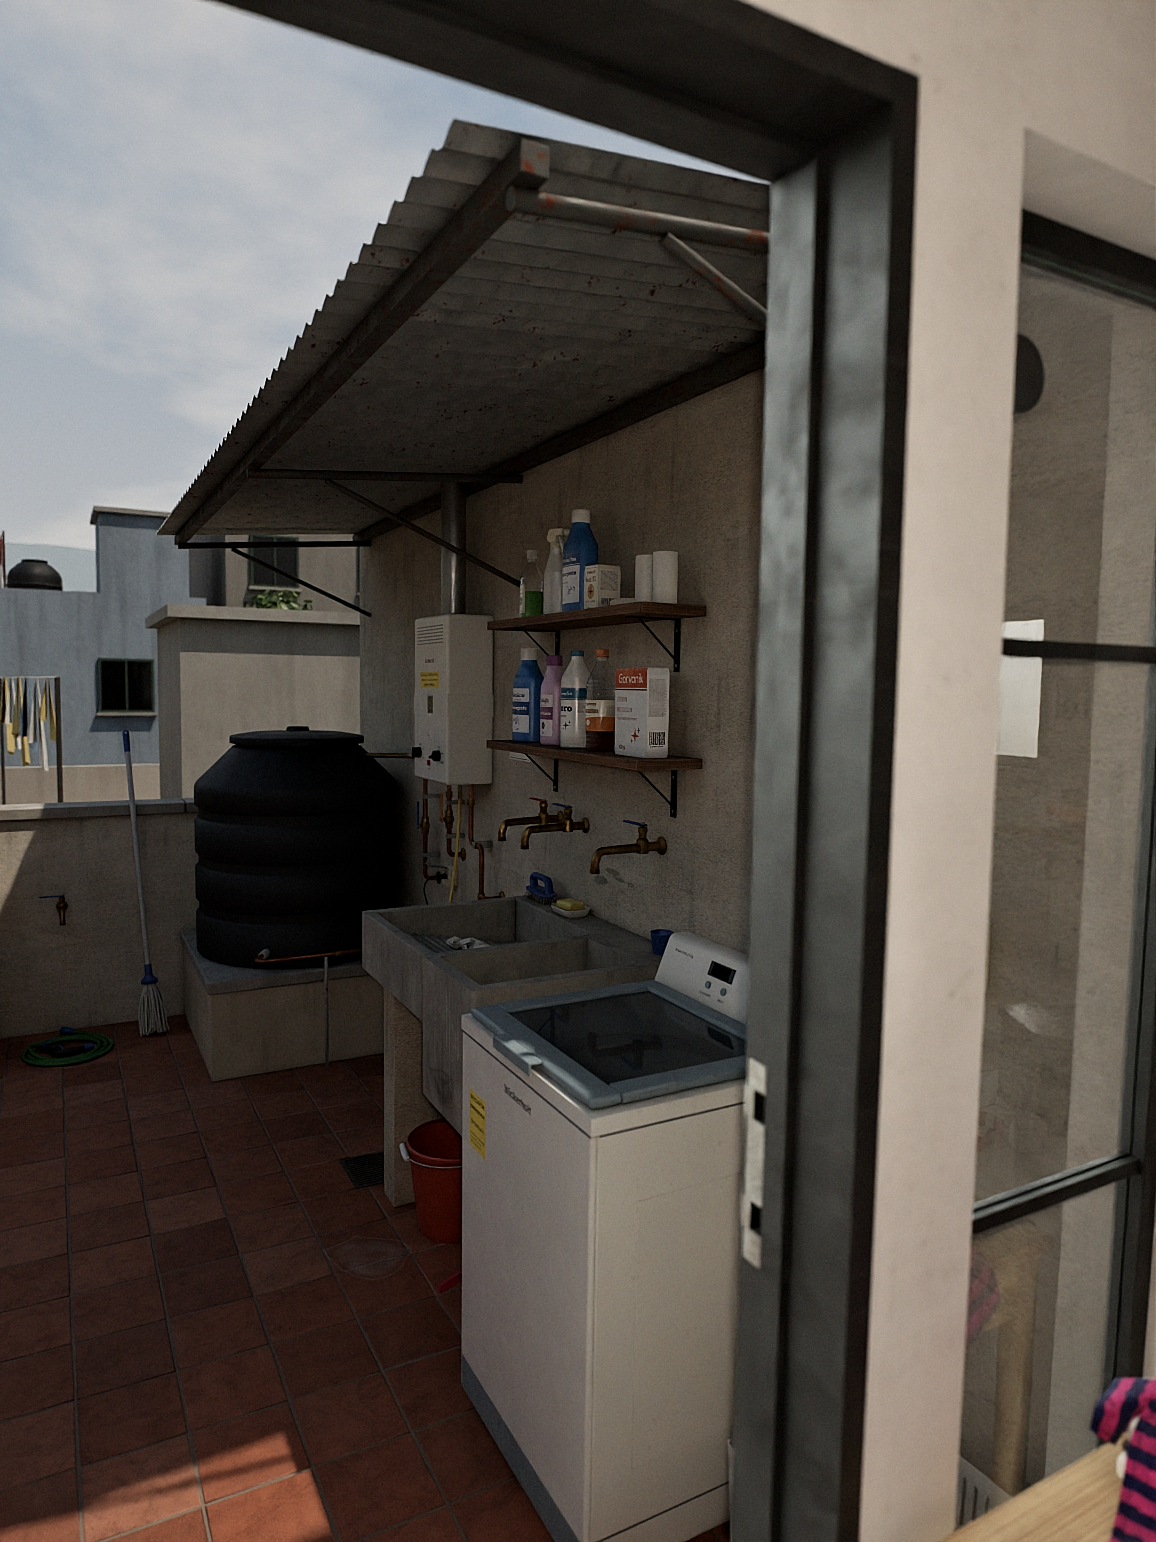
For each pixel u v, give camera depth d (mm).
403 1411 2077
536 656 2982
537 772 3193
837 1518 912
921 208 839
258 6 705
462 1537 1767
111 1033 4292
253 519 4149
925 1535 982
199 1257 2623
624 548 2679
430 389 2300
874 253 834
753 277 1707
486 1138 1947
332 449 2875
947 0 836
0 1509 1801
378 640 4688
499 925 3079
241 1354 2243
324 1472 1908
